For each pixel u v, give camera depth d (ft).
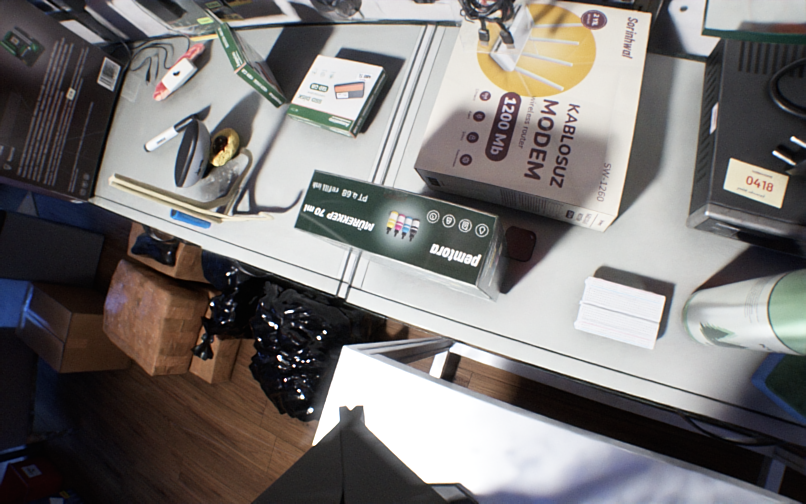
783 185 0.908
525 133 1.164
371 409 1.839
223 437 5.405
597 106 1.102
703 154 1.067
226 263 4.412
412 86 1.590
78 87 2.088
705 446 3.467
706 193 0.994
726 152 0.974
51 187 1.996
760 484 2.955
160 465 5.770
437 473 1.691
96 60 2.174
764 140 0.941
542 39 1.190
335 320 4.100
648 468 1.406
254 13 2.010
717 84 1.022
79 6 1.945
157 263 4.840
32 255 5.764
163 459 5.762
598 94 1.105
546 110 1.152
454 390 1.733
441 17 1.683
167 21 1.291
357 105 1.539
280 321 4.011
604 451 1.480
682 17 1.177
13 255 5.482
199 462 5.497
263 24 2.114
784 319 0.599
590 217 1.138
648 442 3.679
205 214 1.642
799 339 0.577
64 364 5.077
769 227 0.906
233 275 4.414
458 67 1.272
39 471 6.473
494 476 1.610
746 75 0.979
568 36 1.163
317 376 4.023
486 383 4.362
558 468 1.530
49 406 7.140
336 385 1.916
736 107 0.978
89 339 5.435
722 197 0.964
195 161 1.682
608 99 1.093
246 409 5.336
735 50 0.998
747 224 0.931
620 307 1.156
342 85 1.582
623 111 1.073
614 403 3.492
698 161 1.105
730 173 0.963
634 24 1.094
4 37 1.715
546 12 1.200
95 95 2.203
